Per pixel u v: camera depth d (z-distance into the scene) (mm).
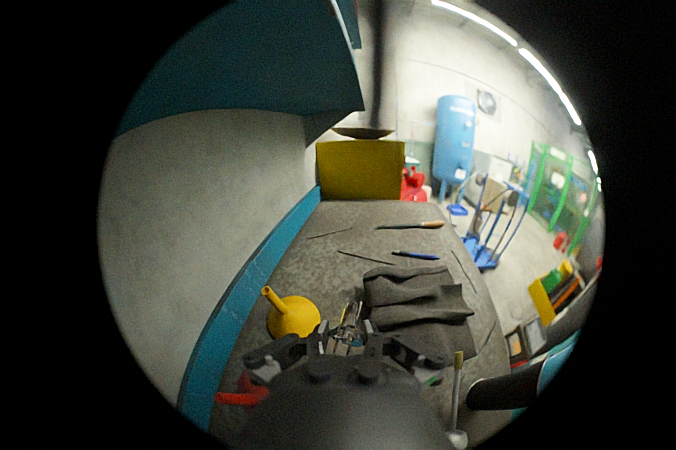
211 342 113
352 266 358
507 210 2001
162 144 54
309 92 206
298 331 199
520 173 1475
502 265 1111
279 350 70
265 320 228
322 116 443
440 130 1888
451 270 314
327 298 284
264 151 303
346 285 311
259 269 290
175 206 103
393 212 578
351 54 87
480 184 1020
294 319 207
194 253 141
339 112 430
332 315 251
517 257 1125
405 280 305
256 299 266
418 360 59
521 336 236
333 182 723
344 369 58
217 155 170
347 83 180
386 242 428
